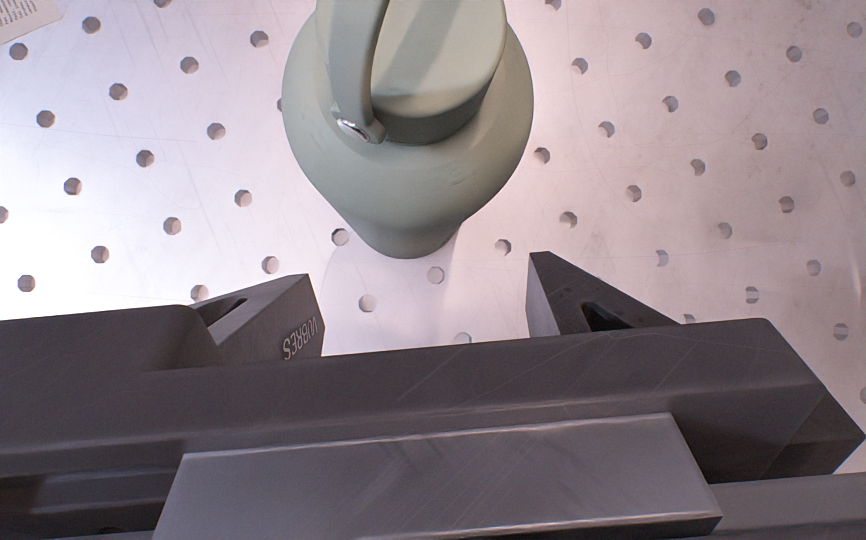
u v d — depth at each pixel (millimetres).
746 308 335
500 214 329
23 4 319
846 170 343
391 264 324
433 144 127
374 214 139
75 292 314
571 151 333
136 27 322
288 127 137
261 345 67
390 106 100
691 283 334
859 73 346
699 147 338
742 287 336
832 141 343
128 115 320
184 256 318
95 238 316
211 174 321
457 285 326
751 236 337
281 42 327
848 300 339
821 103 344
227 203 321
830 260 340
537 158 344
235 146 322
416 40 101
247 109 324
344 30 74
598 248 332
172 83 322
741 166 339
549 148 333
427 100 100
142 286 316
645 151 336
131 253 316
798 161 341
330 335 321
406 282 325
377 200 133
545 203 331
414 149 126
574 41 337
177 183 320
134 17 322
